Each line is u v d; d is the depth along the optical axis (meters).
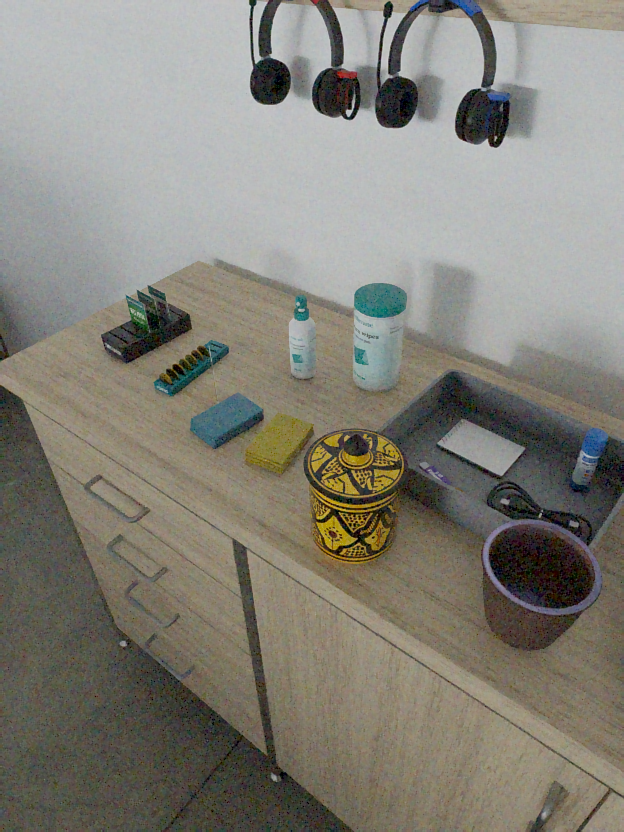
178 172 1.347
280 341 1.145
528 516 0.790
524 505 0.800
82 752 1.498
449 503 0.788
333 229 1.161
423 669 0.737
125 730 1.535
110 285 1.785
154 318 1.129
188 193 1.363
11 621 1.775
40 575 1.894
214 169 1.274
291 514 0.824
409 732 0.853
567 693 0.633
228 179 1.264
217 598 1.048
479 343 1.091
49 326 2.204
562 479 0.859
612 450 0.839
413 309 1.143
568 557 0.670
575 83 0.789
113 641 1.720
